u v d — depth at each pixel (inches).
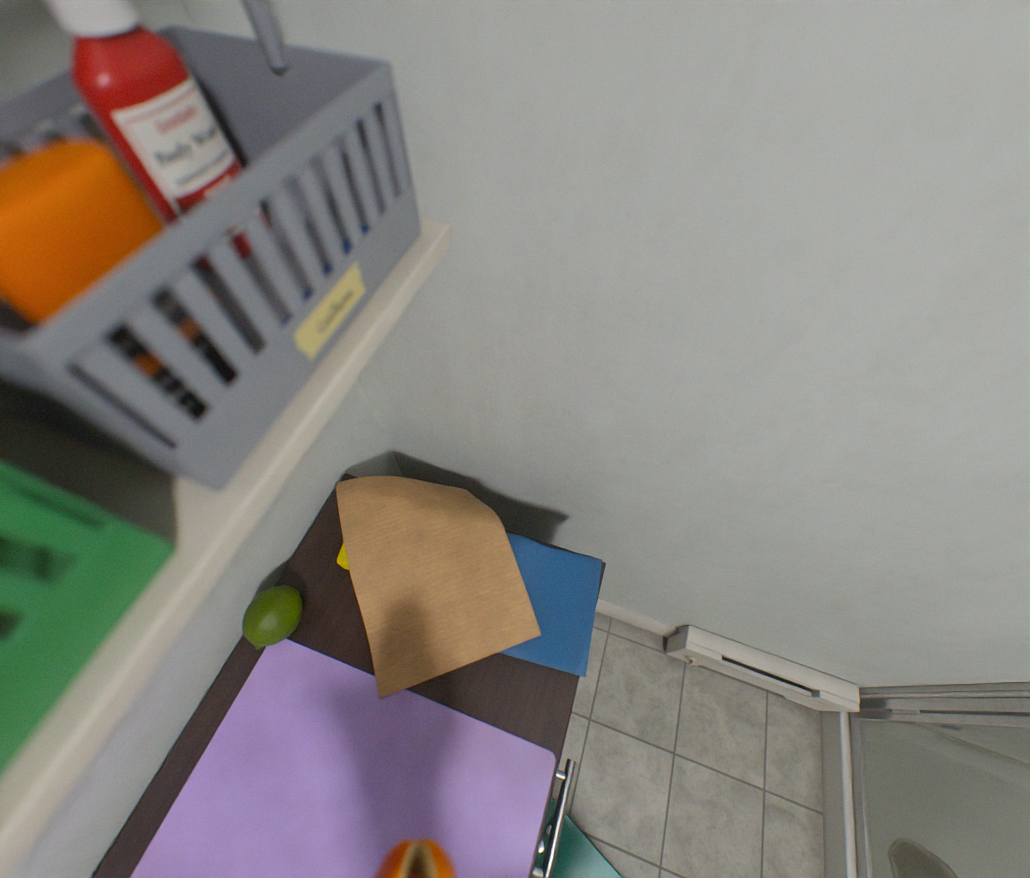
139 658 7.39
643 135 10.88
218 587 19.87
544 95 10.89
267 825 17.90
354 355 10.95
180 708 19.80
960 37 7.95
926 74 8.46
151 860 17.28
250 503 8.89
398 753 19.24
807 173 10.38
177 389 8.22
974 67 8.18
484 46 10.48
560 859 40.18
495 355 19.87
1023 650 25.76
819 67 8.87
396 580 22.05
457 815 18.17
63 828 15.86
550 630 21.86
